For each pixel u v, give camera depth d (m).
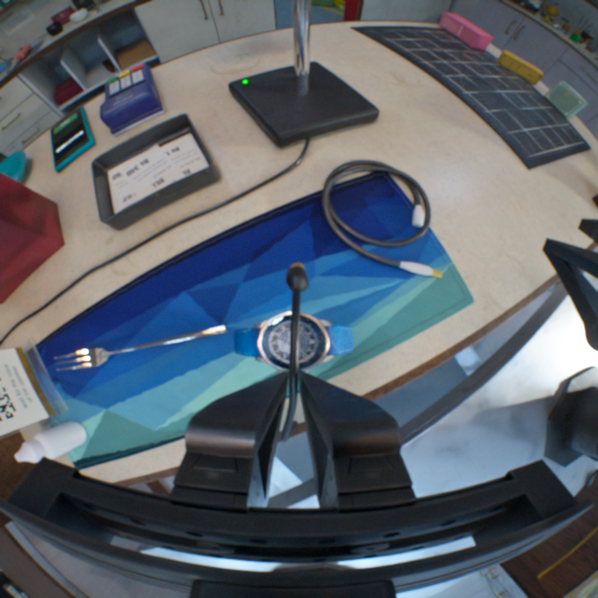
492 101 0.254
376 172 0.241
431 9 1.007
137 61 0.773
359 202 0.237
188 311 0.228
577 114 0.800
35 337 0.228
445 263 0.232
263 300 0.229
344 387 0.223
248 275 0.231
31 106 0.613
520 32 0.619
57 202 0.244
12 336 0.228
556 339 0.301
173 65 0.267
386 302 0.228
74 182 0.246
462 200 0.239
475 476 0.284
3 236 0.158
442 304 0.228
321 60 0.263
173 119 0.222
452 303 0.228
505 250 0.234
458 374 0.874
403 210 0.237
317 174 0.241
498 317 0.228
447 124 0.250
